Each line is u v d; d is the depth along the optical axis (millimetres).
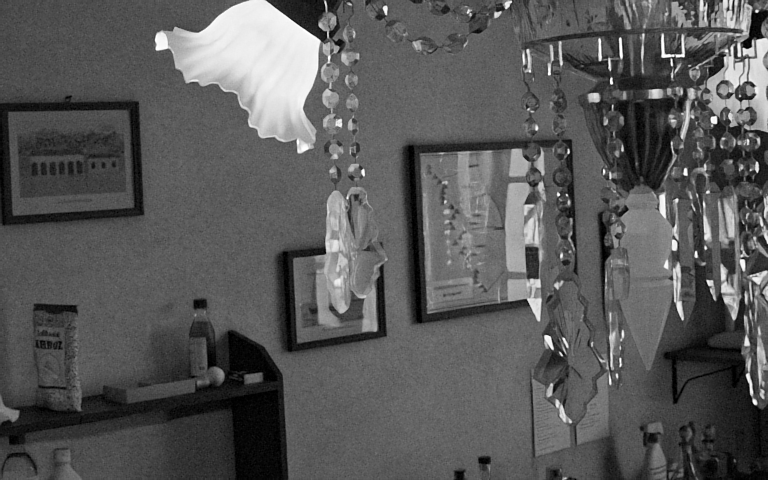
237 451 3045
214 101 3050
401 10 3436
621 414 3977
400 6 3434
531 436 3714
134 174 2889
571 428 3826
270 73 939
